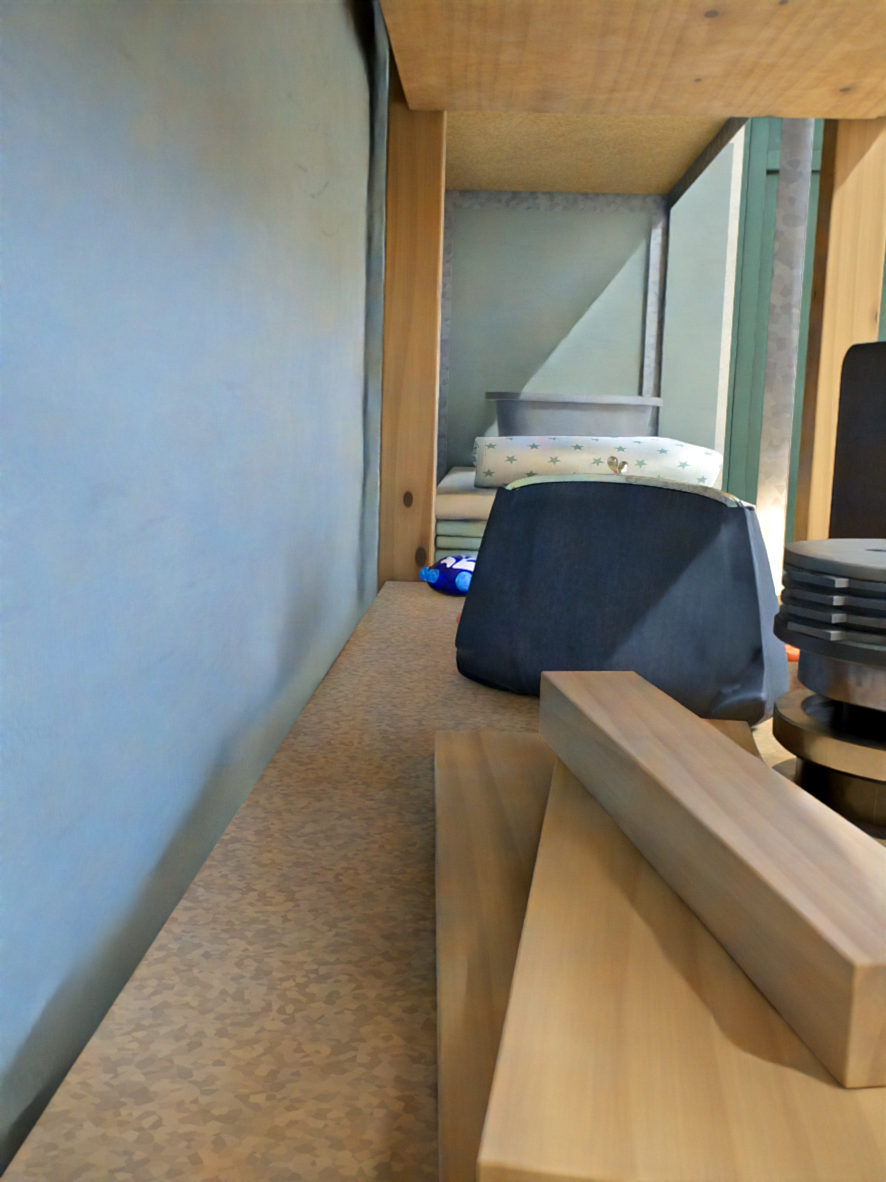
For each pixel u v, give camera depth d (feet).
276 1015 1.238
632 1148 0.806
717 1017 0.986
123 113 1.495
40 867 1.303
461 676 2.859
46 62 1.240
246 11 2.177
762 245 9.062
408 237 4.258
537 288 8.603
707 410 8.673
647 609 2.447
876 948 0.895
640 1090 0.875
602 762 1.501
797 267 4.656
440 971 1.211
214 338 2.018
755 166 8.912
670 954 1.099
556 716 1.732
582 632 2.536
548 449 5.476
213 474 2.046
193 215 1.852
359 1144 1.025
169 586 1.789
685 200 8.474
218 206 2.014
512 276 8.599
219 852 1.685
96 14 1.385
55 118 1.270
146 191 1.603
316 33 2.983
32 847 1.278
